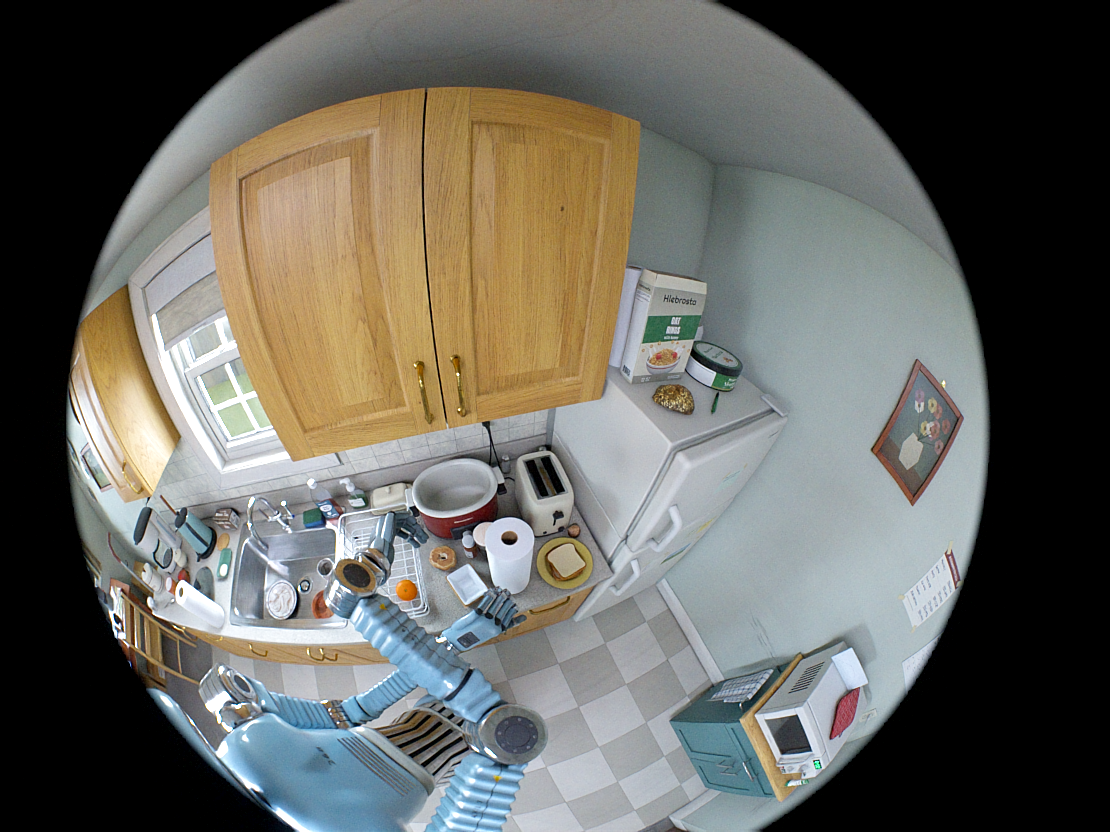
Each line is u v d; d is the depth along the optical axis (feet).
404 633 0.923
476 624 1.641
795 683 1.314
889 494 1.103
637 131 1.097
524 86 1.177
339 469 3.195
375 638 0.881
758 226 2.051
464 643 1.602
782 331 2.281
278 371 1.367
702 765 1.680
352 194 0.963
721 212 2.438
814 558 2.039
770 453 2.751
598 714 3.348
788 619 2.243
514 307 1.738
